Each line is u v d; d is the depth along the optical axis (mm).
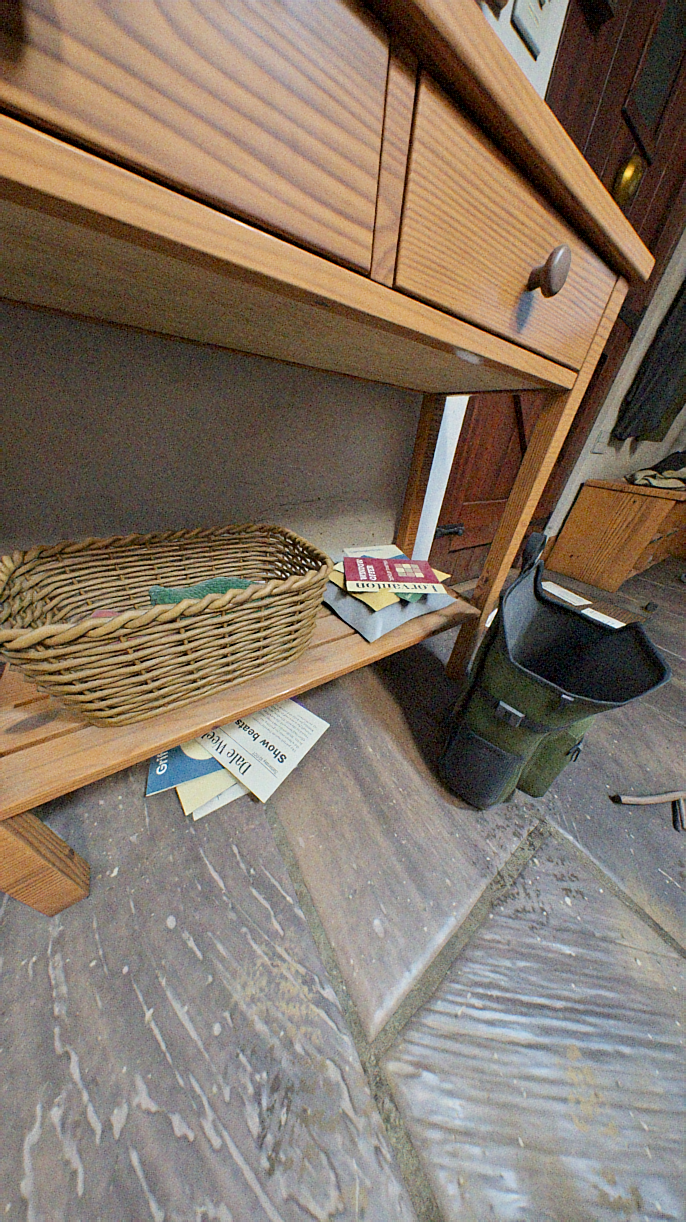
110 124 140
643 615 1262
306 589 401
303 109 171
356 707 710
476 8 181
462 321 302
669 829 535
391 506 818
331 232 204
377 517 809
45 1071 292
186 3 136
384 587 591
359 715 691
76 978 341
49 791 295
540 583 557
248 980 350
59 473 424
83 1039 308
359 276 228
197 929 381
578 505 1464
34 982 336
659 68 956
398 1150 275
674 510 1423
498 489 1163
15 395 369
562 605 566
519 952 388
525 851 488
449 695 771
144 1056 303
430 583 619
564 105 590
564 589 1406
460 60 190
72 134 137
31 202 147
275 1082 297
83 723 360
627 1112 300
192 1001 334
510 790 480
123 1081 291
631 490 1290
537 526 1479
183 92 147
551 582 1471
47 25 122
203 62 146
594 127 669
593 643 543
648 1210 261
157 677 338
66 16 123
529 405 987
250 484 579
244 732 585
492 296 299
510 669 409
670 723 752
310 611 434
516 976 370
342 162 191
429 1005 345
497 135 232
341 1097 293
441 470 860
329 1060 310
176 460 494
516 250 289
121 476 464
